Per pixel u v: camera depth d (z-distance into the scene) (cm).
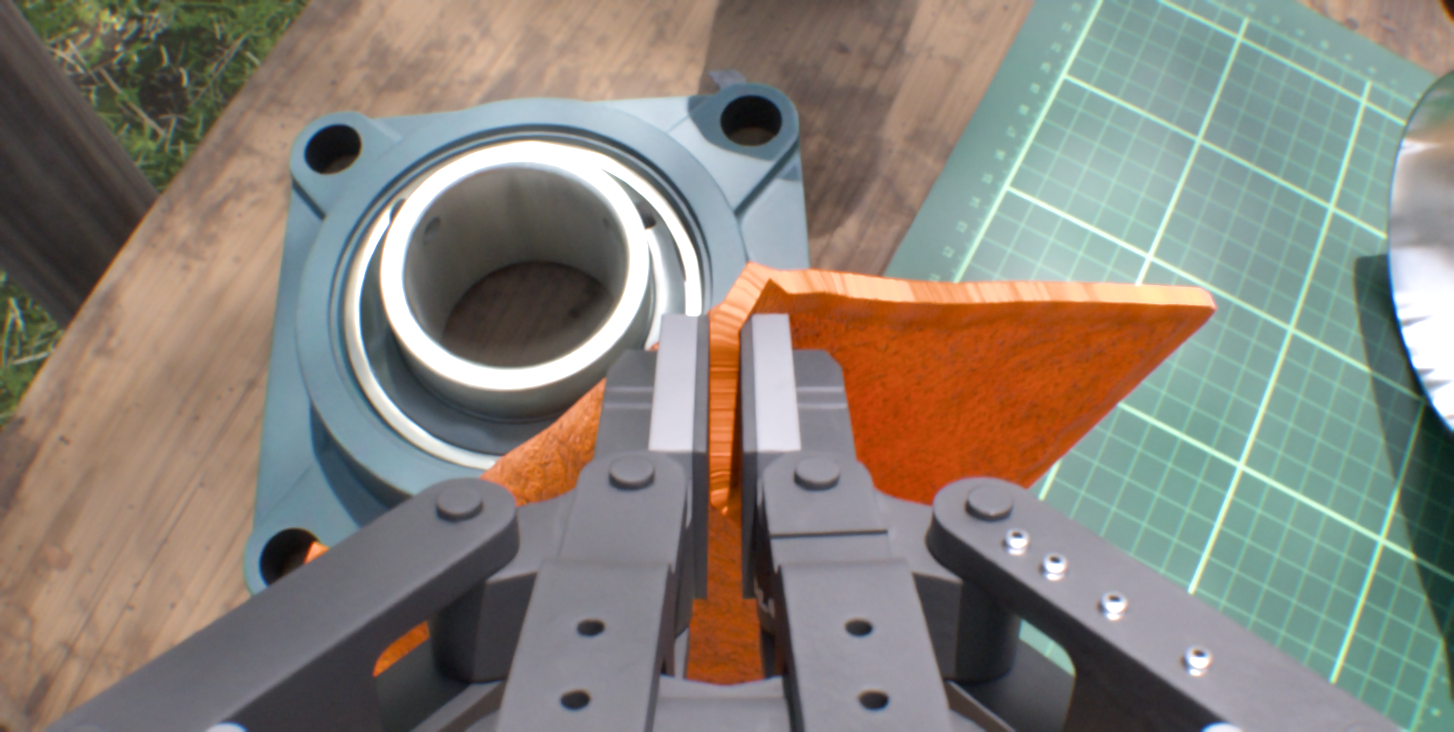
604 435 15.3
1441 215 36.1
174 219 39.0
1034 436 26.8
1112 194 38.4
